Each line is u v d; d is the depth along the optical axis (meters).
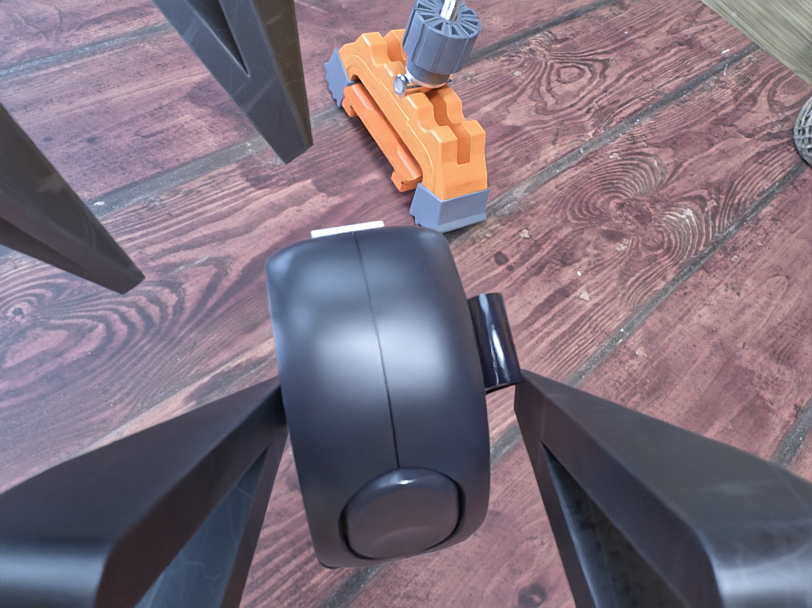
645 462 0.091
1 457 0.275
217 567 0.110
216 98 0.416
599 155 0.491
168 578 0.108
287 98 0.134
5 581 0.068
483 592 0.299
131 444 0.100
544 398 0.124
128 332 0.319
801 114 0.561
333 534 0.124
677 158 0.516
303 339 0.115
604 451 0.096
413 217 0.408
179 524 0.088
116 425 0.294
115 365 0.308
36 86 0.383
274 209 0.382
